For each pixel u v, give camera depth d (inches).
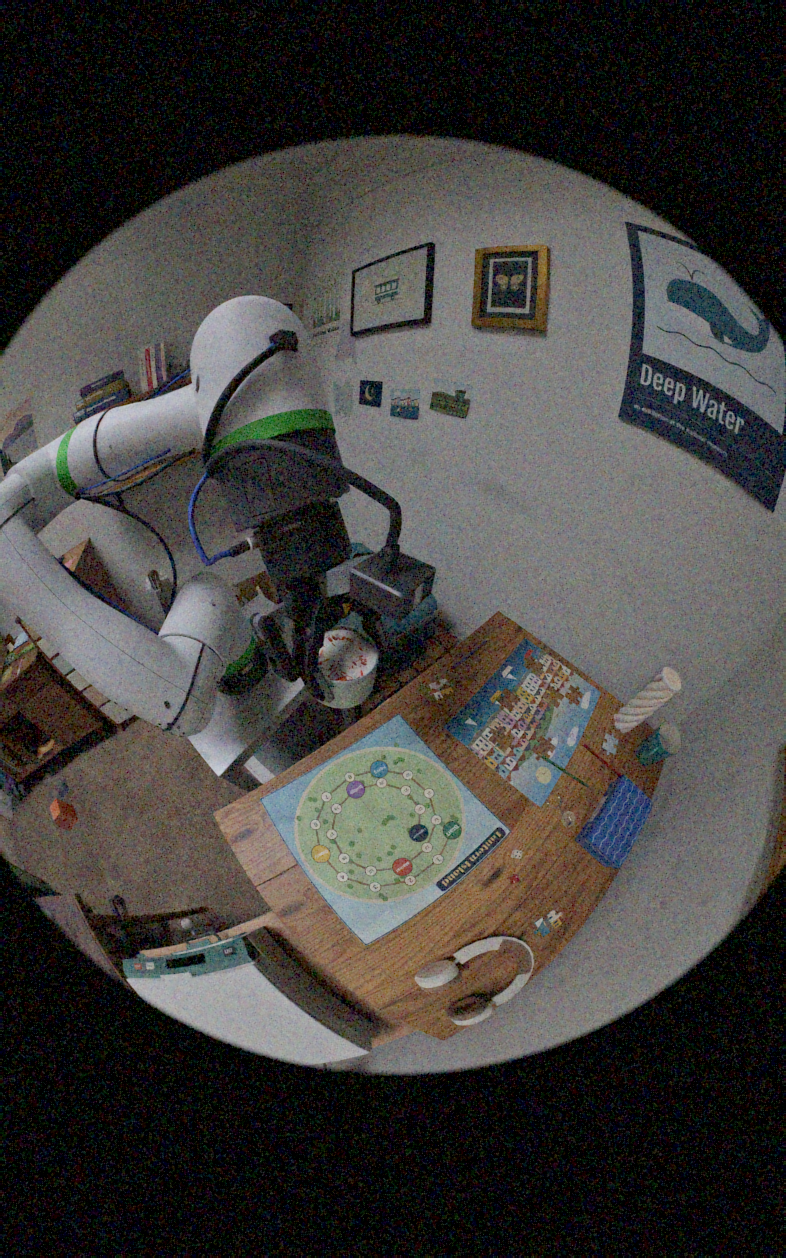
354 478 5.33
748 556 10.33
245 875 26.80
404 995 5.54
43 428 13.10
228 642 17.07
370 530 53.40
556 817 15.62
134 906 12.96
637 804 13.44
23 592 4.75
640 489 17.32
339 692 10.24
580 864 12.28
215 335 4.17
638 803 13.47
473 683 24.99
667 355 8.74
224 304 3.78
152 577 44.66
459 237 12.05
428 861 13.98
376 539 53.20
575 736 20.48
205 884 23.36
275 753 32.92
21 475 3.89
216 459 5.61
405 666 38.95
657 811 13.46
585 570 25.29
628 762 17.93
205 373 4.76
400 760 19.62
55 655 23.25
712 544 13.31
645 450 15.30
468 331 20.72
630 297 7.38
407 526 44.62
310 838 14.73
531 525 28.22
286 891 11.53
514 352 19.09
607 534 21.80
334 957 7.99
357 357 33.65
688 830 8.02
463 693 24.22
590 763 18.56
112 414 7.12
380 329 27.23
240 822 14.73
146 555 43.44
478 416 26.32
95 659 8.21
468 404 26.24
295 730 35.74
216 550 55.51
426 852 14.48
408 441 35.79
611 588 23.58
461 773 18.95
